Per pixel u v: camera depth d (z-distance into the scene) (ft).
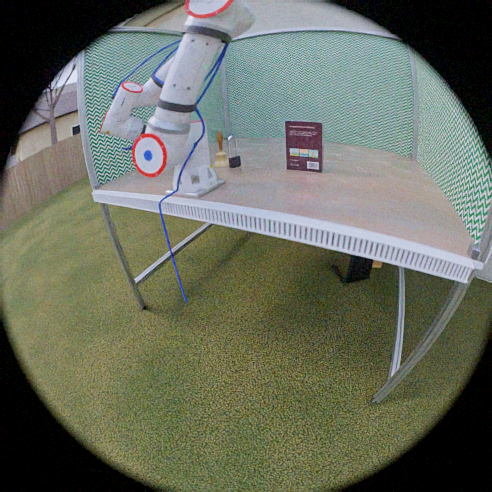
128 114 1.845
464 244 1.267
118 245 3.892
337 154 3.724
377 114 4.053
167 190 2.409
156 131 1.550
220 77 5.178
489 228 0.917
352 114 4.375
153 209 2.432
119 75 2.802
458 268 1.132
